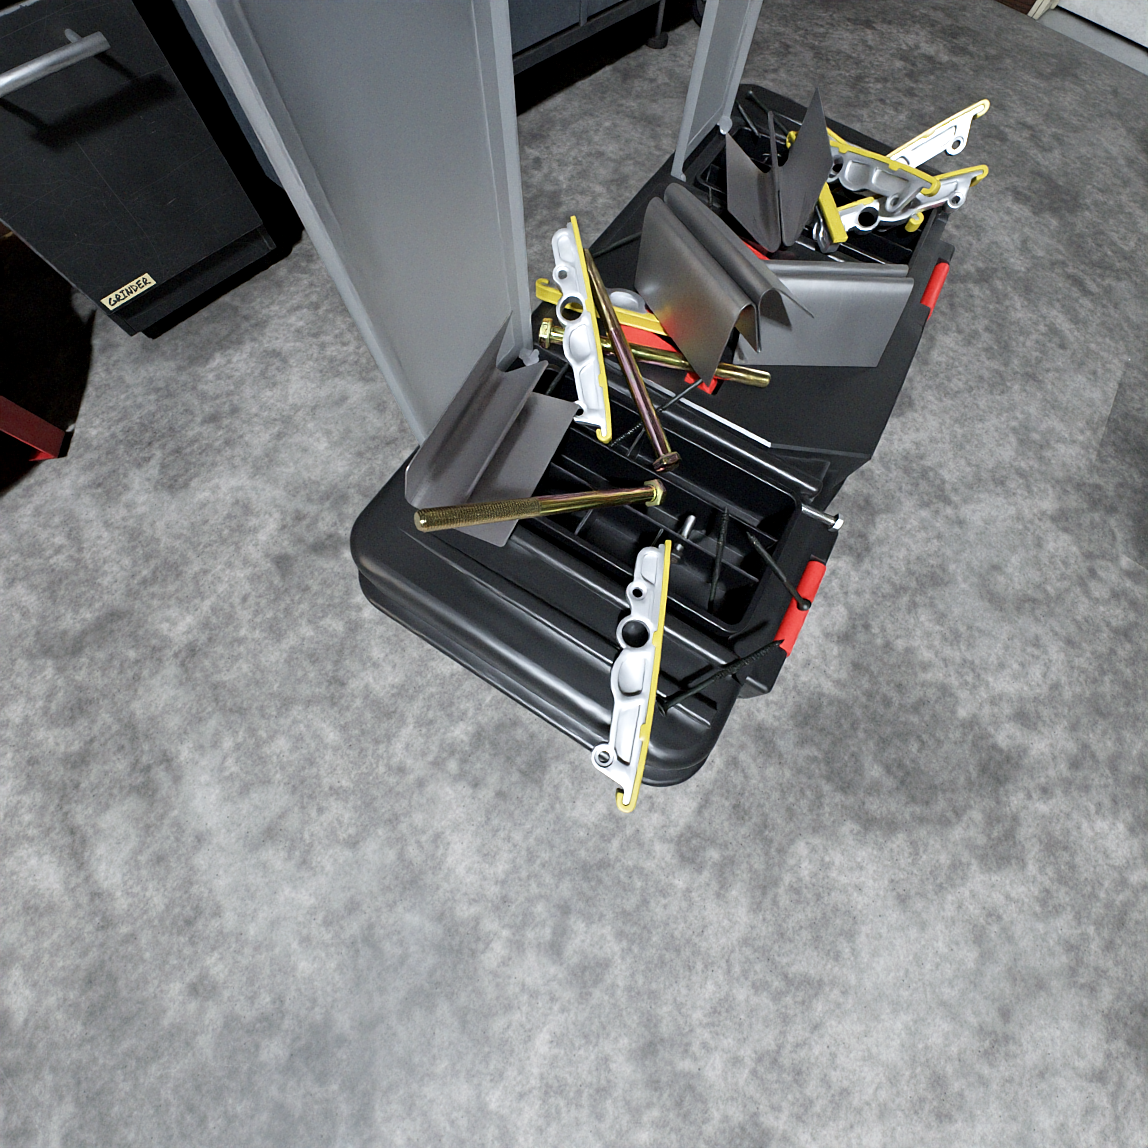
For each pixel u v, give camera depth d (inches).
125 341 25.34
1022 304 28.75
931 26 41.16
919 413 25.42
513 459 9.45
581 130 33.16
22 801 17.54
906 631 21.12
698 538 10.80
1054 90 38.28
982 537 22.92
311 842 17.50
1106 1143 14.90
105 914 16.41
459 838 17.73
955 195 11.79
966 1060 15.73
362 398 24.49
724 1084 15.38
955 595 21.81
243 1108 14.71
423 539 9.00
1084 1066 15.69
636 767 7.57
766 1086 15.39
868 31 40.17
